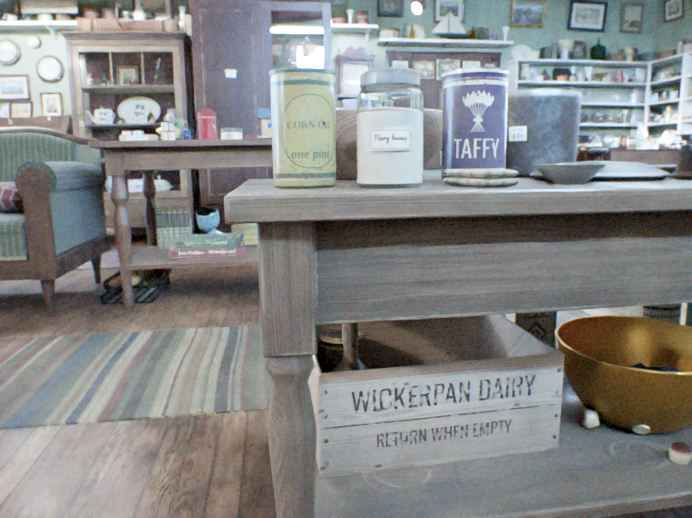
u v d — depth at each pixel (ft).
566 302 2.080
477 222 1.970
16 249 7.210
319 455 2.493
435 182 2.547
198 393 4.944
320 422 2.449
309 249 1.849
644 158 14.014
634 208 1.910
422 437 2.555
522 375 2.593
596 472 2.495
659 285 2.127
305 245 1.845
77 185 8.095
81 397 4.873
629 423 2.793
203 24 13.314
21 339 6.539
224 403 4.731
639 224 2.067
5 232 7.151
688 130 21.981
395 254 1.947
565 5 23.548
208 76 13.548
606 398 2.776
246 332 6.727
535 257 2.028
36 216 7.153
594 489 2.365
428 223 1.945
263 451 3.957
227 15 13.357
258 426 4.338
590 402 2.915
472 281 2.008
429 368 2.498
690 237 2.110
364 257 1.933
